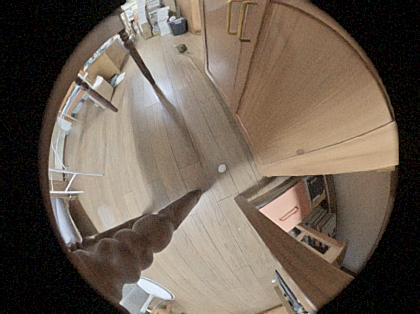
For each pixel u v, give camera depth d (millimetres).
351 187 288
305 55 86
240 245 538
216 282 478
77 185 544
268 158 407
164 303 352
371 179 138
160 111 656
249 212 315
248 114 411
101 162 597
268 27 94
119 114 660
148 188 582
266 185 594
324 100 108
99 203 543
